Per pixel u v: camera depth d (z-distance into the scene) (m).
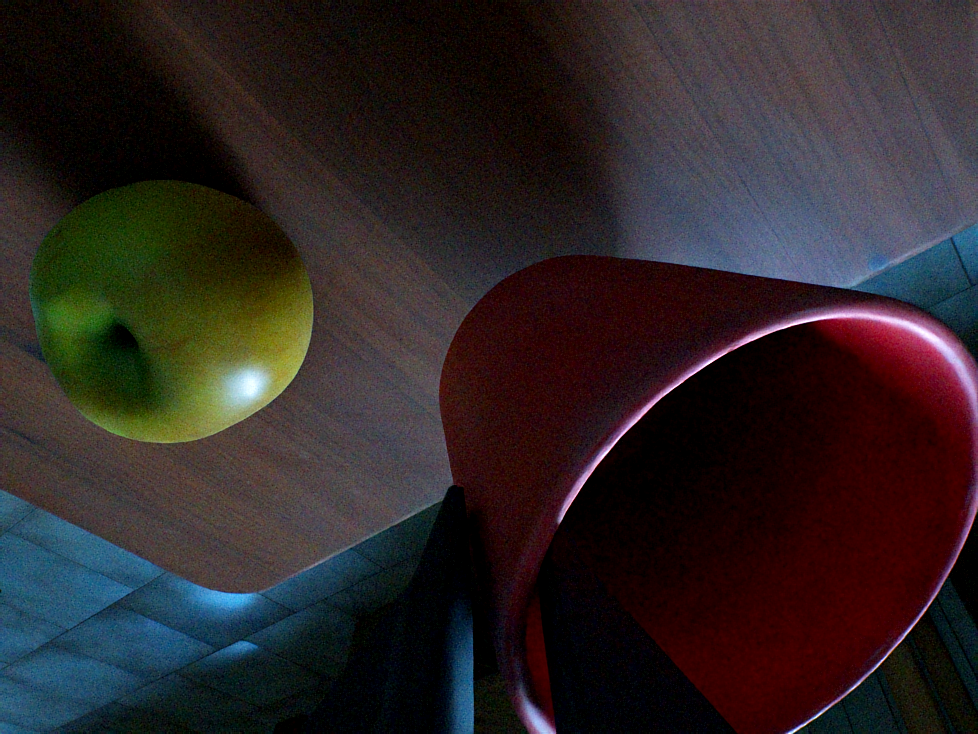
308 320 0.190
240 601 1.831
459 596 0.124
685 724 0.088
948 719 1.294
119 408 0.176
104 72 0.185
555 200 0.210
